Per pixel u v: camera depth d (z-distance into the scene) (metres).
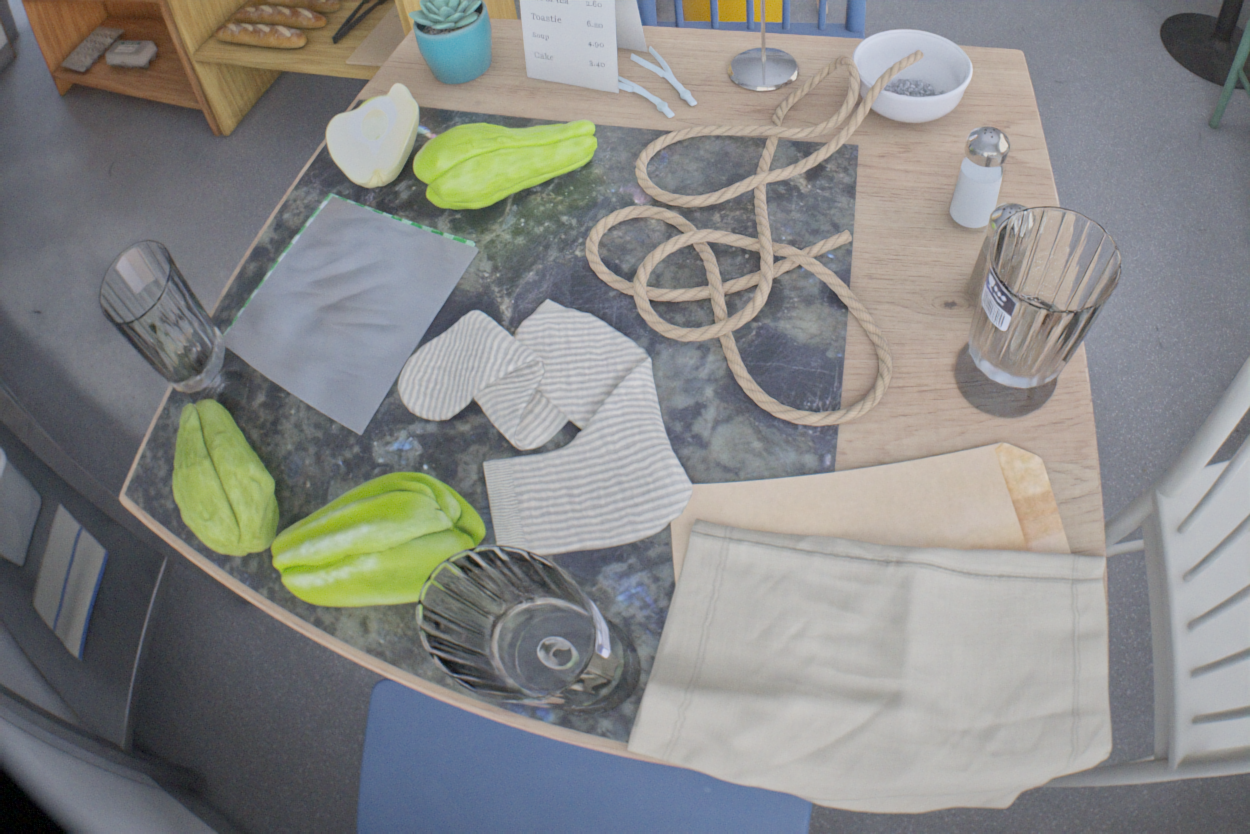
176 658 0.520
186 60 1.592
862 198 0.603
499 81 0.734
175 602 0.631
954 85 0.692
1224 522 0.549
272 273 0.500
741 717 0.249
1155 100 1.890
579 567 0.341
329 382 0.424
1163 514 0.578
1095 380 1.201
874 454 0.414
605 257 0.547
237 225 1.471
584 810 0.331
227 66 1.740
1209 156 1.691
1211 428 0.512
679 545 0.355
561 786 0.352
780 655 0.295
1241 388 0.468
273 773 0.403
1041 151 0.644
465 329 0.466
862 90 0.664
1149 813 0.437
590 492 0.382
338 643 0.262
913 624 0.297
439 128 0.668
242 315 0.459
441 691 0.254
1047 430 0.417
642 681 0.281
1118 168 1.675
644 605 0.324
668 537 0.363
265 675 0.591
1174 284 1.368
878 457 0.412
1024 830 0.480
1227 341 1.226
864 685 0.277
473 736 0.383
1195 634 0.445
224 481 0.282
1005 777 0.217
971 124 0.677
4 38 2.041
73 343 1.037
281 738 0.485
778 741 0.241
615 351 0.467
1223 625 0.443
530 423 0.419
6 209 1.330
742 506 0.380
